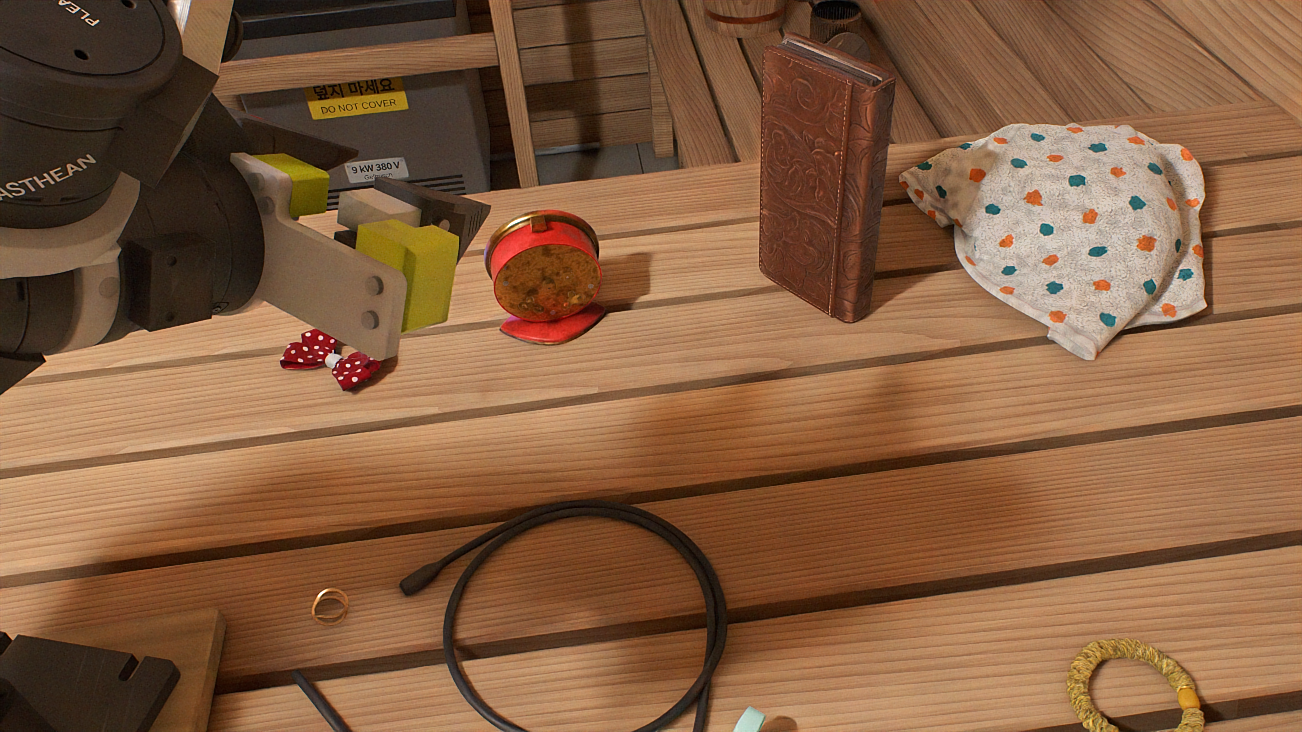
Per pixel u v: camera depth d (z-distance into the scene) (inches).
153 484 26.49
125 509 25.91
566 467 26.02
